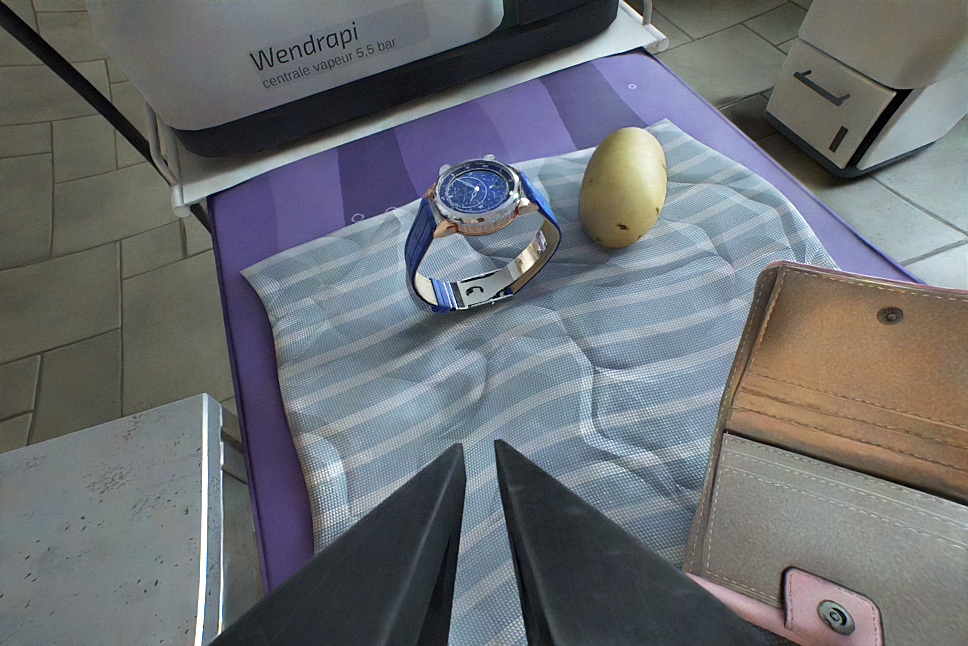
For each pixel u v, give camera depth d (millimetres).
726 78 1667
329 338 316
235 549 282
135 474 277
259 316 337
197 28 352
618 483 252
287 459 282
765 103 1583
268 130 416
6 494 280
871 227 1296
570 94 420
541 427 271
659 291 308
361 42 393
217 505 274
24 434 1245
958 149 1392
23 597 253
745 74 1667
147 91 379
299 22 368
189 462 277
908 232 1276
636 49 461
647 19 478
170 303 1415
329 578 63
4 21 428
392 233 356
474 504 254
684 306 301
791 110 1404
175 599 242
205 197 421
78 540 262
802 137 1404
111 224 1612
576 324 303
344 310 326
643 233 306
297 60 386
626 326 298
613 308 306
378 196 380
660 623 51
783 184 350
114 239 1575
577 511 74
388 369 300
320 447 278
